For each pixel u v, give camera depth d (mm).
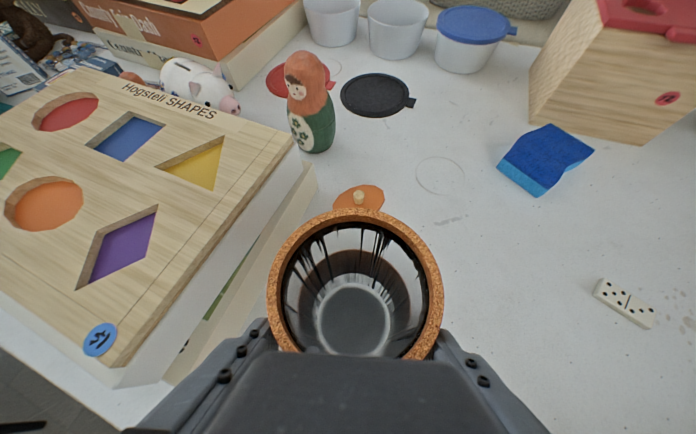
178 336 189
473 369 87
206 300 204
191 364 193
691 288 258
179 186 210
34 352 245
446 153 357
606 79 304
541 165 308
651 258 275
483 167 343
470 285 266
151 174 217
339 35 482
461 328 246
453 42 408
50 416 817
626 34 266
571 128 365
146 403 222
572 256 278
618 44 275
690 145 353
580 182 327
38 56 499
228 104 335
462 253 283
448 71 453
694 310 248
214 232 188
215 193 206
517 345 237
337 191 330
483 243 289
